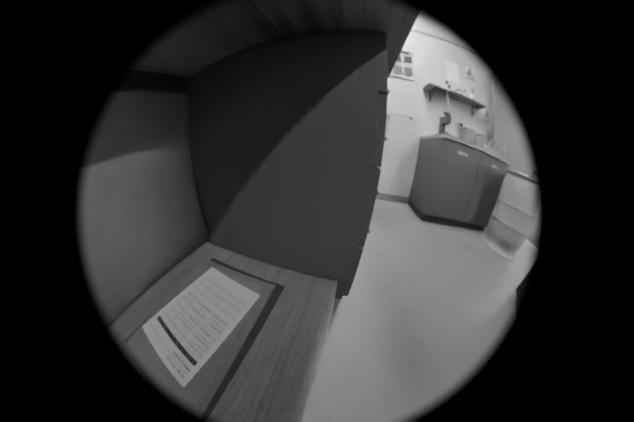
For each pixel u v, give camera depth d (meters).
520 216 0.449
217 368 0.163
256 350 0.227
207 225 0.510
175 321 0.224
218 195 0.425
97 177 0.139
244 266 0.459
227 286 0.360
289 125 0.285
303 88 0.243
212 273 0.393
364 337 0.406
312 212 0.356
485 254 0.700
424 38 0.691
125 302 0.206
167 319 0.219
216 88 0.279
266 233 0.427
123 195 0.229
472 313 0.357
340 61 0.199
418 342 0.342
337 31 0.164
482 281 0.495
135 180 0.262
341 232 0.356
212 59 0.227
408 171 1.525
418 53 0.842
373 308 0.516
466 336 0.279
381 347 0.360
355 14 0.112
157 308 0.233
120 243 0.224
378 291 0.594
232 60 0.235
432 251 0.826
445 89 0.846
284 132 0.294
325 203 0.337
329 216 0.348
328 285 0.408
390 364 0.297
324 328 0.287
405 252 0.840
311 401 0.216
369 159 0.271
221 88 0.277
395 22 0.105
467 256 0.724
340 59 0.197
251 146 0.328
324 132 0.273
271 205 0.381
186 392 0.094
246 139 0.323
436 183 1.041
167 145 0.345
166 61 0.152
